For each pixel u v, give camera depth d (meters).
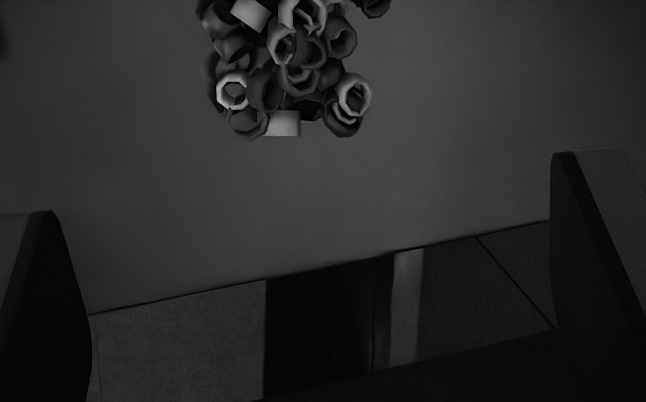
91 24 0.154
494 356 0.288
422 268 0.922
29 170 0.162
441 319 0.902
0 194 0.162
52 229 0.117
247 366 0.806
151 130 0.166
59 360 0.115
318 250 0.189
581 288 0.110
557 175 0.116
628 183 0.108
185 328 0.768
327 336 1.146
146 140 0.166
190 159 0.171
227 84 0.167
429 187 0.190
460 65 0.180
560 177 0.114
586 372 0.112
